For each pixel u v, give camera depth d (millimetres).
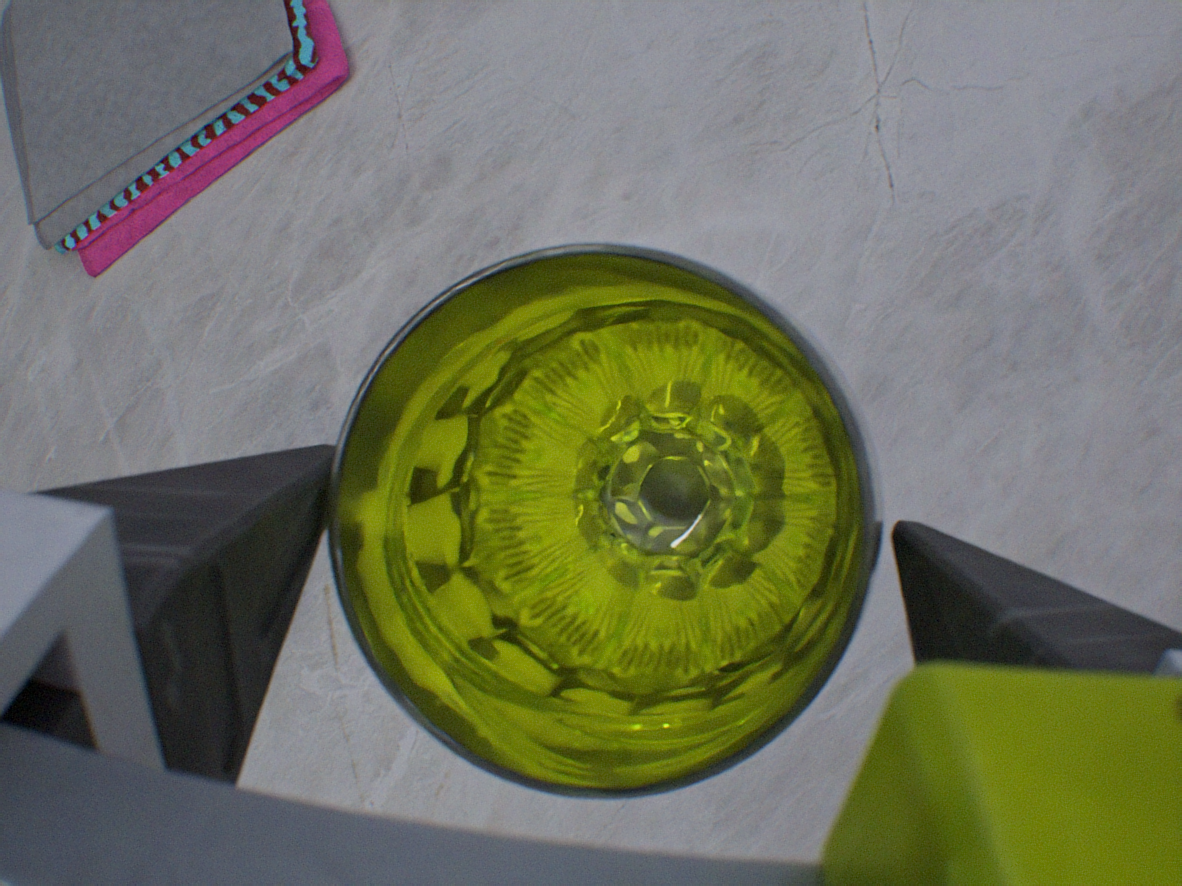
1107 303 266
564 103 301
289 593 100
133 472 335
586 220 300
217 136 319
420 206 311
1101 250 267
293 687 321
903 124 279
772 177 288
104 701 56
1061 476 270
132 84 315
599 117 299
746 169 290
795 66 286
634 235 297
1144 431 264
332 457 114
